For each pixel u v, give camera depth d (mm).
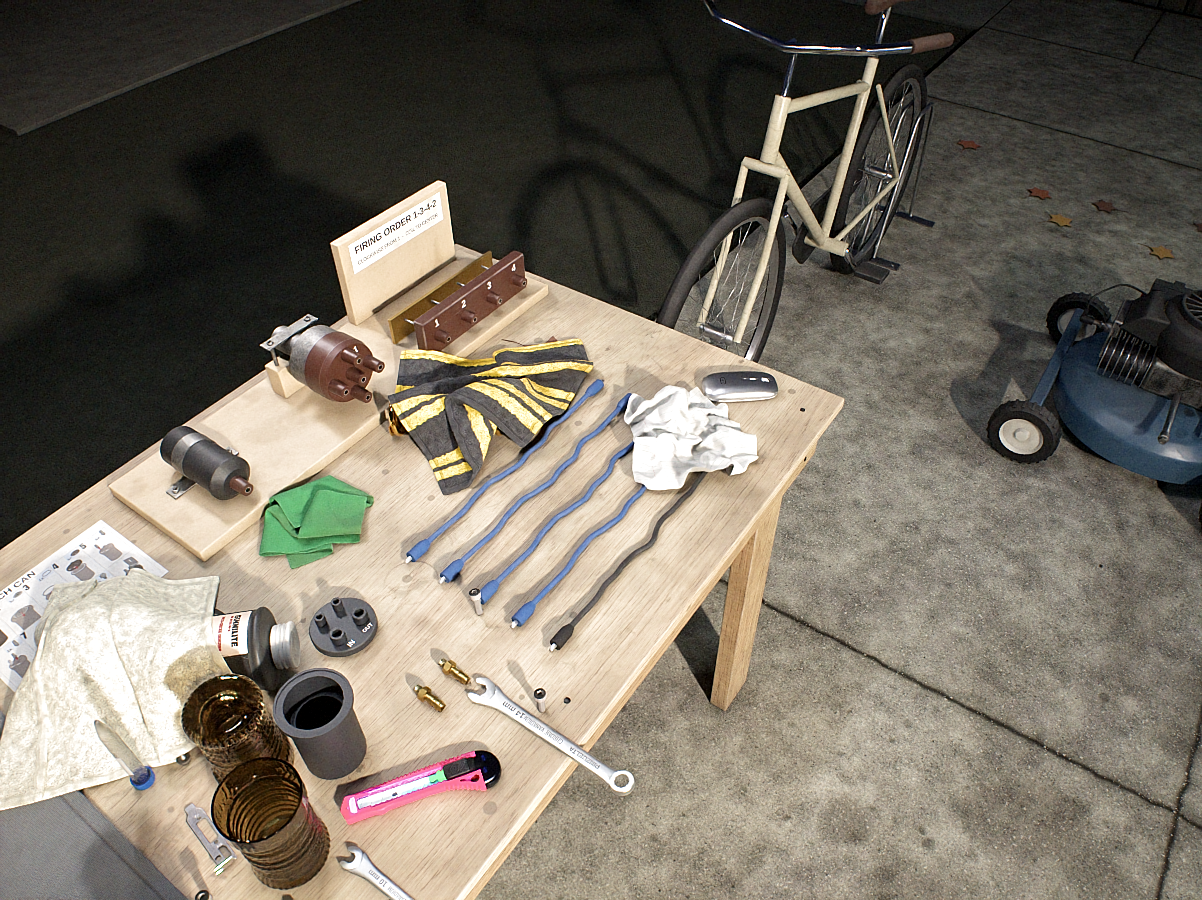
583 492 1173
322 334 1207
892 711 1824
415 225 1422
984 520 2199
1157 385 2207
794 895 1563
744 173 2050
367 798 866
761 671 1895
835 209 2528
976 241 3148
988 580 2066
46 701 908
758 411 1287
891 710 1826
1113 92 4155
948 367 2633
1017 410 2247
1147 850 1606
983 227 3219
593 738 1019
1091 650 1925
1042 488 2277
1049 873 1581
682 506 1155
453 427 1194
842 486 2284
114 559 1089
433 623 1025
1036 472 2319
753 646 1940
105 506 1154
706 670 1897
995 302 2876
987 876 1580
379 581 1068
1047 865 1592
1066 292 2921
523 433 1208
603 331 1424
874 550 2132
